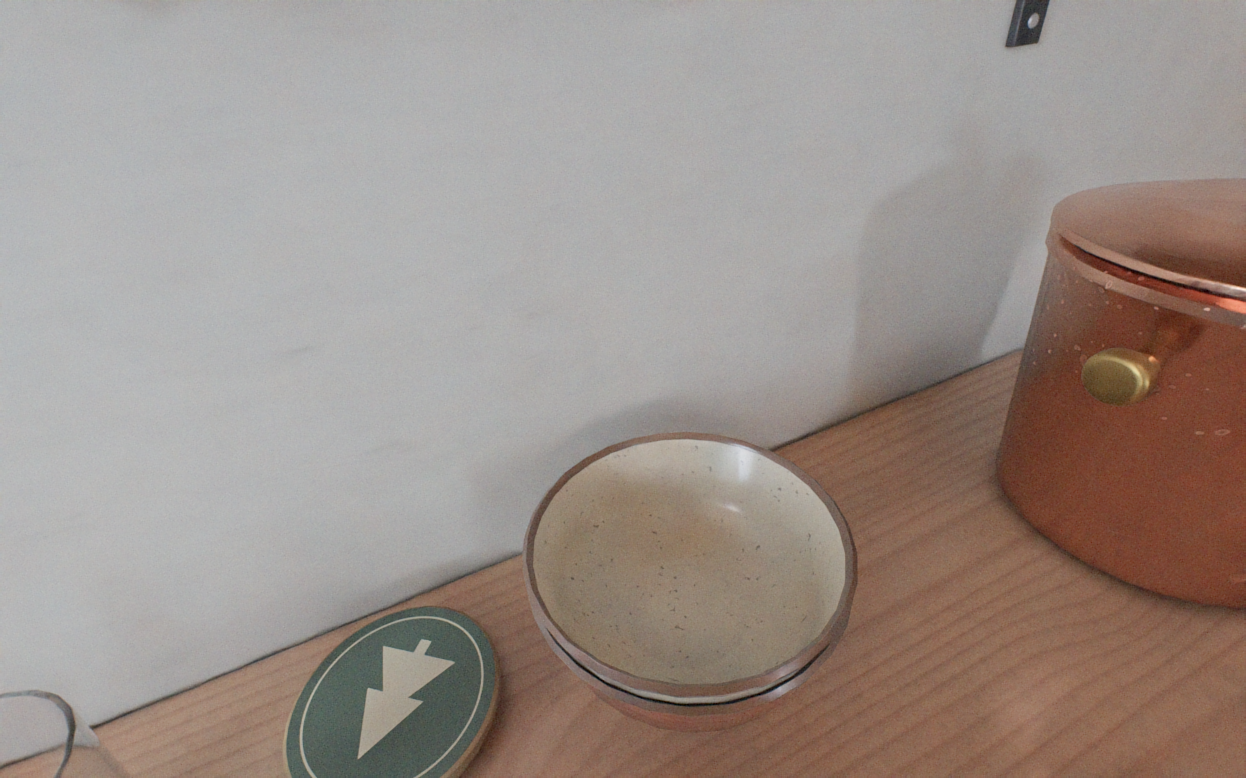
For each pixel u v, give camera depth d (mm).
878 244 381
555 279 289
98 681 280
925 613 304
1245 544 265
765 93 293
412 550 327
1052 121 401
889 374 454
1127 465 280
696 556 322
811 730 259
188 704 292
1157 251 246
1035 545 336
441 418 297
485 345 289
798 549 291
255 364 245
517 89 241
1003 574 321
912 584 320
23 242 195
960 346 481
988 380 482
